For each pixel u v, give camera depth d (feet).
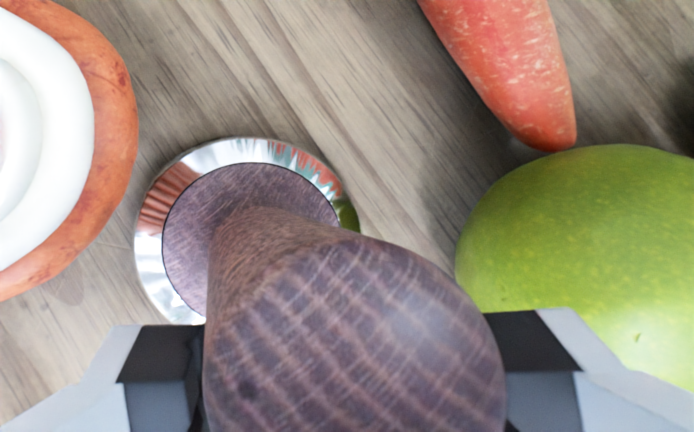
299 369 0.206
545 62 0.477
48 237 0.337
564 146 0.486
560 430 0.228
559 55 0.486
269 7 0.562
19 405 0.460
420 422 0.203
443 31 0.515
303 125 0.536
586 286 0.353
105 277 0.489
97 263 0.491
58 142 0.324
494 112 0.513
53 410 0.238
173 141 0.522
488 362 0.218
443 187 0.533
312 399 0.203
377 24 0.568
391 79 0.554
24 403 0.460
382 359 0.207
